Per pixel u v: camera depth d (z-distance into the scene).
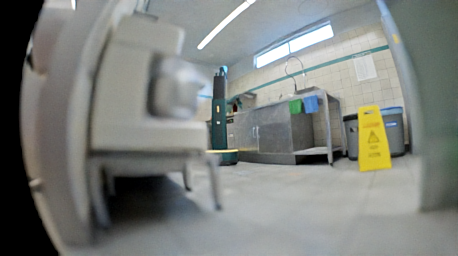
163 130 0.597
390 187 0.723
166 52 0.637
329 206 0.672
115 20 0.418
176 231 0.421
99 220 0.219
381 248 0.284
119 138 0.421
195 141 0.723
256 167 2.057
